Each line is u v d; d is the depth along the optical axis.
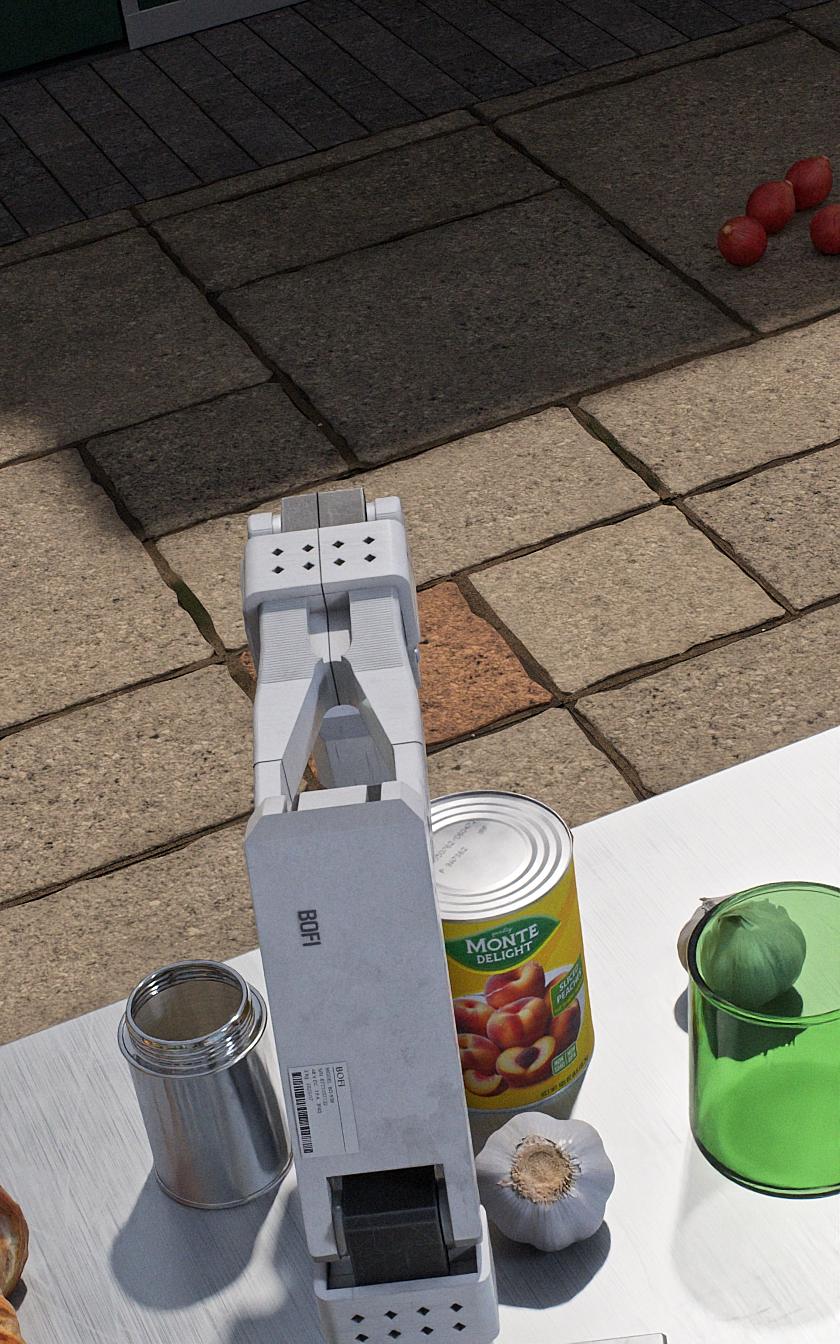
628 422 3.375
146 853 2.776
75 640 3.121
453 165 4.090
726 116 4.114
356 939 0.739
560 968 0.976
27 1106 1.039
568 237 3.832
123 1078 1.045
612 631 2.994
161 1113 0.956
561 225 3.868
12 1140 1.024
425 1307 0.773
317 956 0.741
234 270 3.884
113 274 3.926
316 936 0.739
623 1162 0.973
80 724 2.978
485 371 3.533
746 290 3.628
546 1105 1.003
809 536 3.104
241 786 2.844
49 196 4.193
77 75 4.610
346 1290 0.772
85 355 3.722
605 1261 0.935
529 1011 0.976
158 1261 0.962
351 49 4.542
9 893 2.742
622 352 3.528
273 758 0.785
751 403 3.375
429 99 4.315
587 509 3.214
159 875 2.735
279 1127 0.981
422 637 3.033
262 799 0.773
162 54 4.638
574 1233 0.926
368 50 4.528
